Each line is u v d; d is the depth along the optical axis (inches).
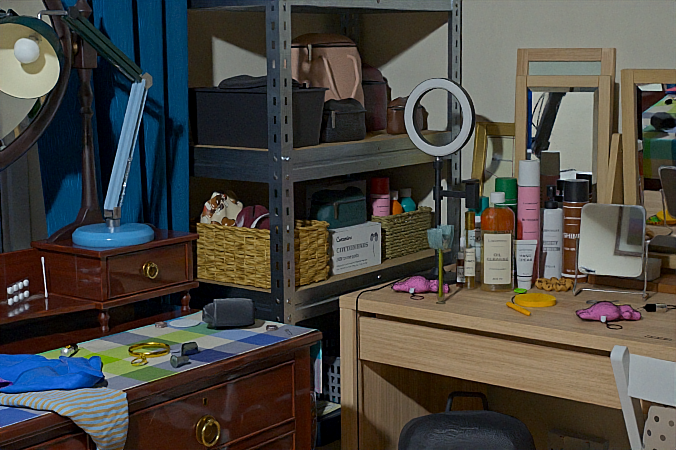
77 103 90.60
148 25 94.47
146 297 84.67
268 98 94.89
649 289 99.32
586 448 110.59
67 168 92.01
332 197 105.61
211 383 74.65
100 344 79.16
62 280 84.26
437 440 96.69
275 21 93.45
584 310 89.04
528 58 110.24
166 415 71.70
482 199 102.87
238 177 98.07
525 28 110.81
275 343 79.12
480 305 94.57
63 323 85.47
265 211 103.41
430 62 117.82
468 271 99.84
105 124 94.65
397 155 107.83
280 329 82.79
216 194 105.09
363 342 98.38
